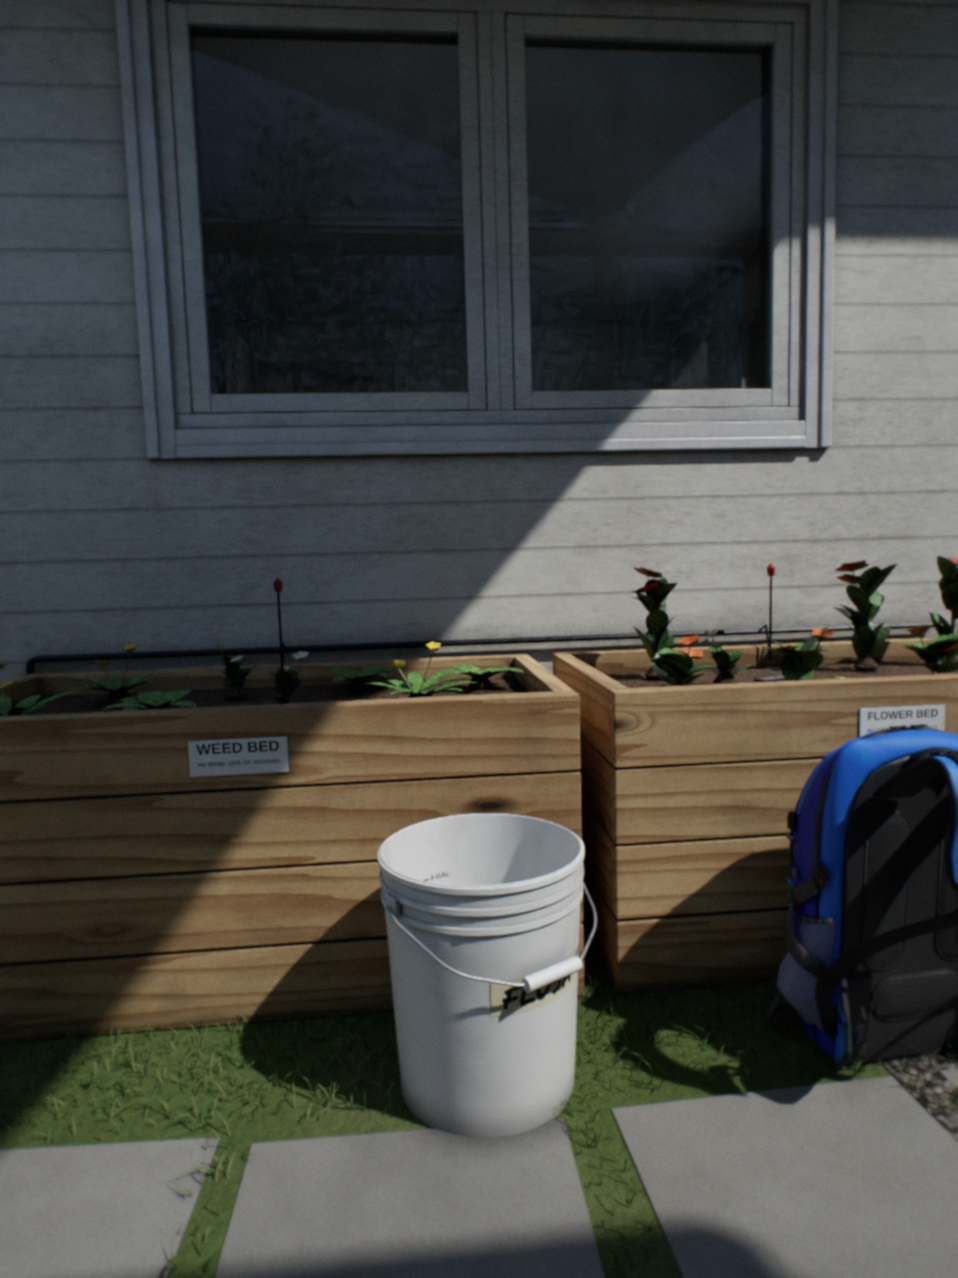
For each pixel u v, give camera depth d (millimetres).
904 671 1844
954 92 1973
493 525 1969
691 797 1433
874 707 1449
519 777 1398
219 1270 910
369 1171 1050
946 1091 1173
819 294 1979
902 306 2013
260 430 1883
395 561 1954
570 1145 1086
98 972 1361
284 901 1380
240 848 1363
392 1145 1095
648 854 1435
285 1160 1074
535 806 1406
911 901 1210
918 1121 1112
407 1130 1127
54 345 1832
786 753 1442
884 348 2020
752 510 2028
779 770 1444
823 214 1958
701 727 1421
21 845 1328
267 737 1346
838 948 1206
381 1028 1373
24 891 1335
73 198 1805
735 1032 1333
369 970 1407
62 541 1875
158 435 1860
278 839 1368
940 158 1986
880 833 1178
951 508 2079
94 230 1816
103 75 1786
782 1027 1338
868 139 1964
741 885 1459
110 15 1775
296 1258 923
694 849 1443
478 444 1928
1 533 1861
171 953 1376
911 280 2009
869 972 1194
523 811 1405
